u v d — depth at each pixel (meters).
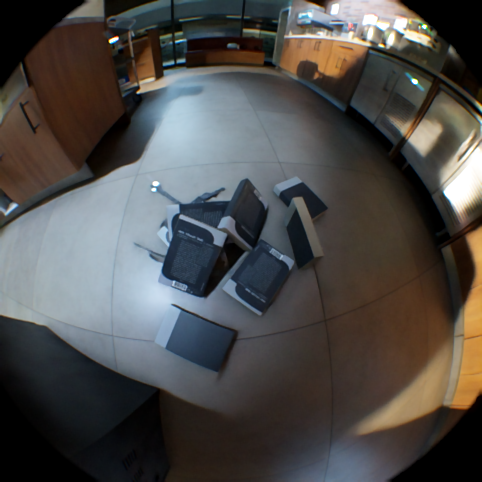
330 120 0.958
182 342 0.308
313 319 0.376
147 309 0.357
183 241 0.338
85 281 0.359
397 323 0.358
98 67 0.274
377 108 0.747
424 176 0.563
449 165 0.337
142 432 0.120
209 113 0.817
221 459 0.153
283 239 0.471
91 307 0.329
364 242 0.489
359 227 0.515
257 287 0.379
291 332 0.360
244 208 0.412
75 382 0.116
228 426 0.228
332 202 0.552
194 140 0.665
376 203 0.586
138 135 0.702
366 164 0.724
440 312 0.352
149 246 0.433
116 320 0.329
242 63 2.429
